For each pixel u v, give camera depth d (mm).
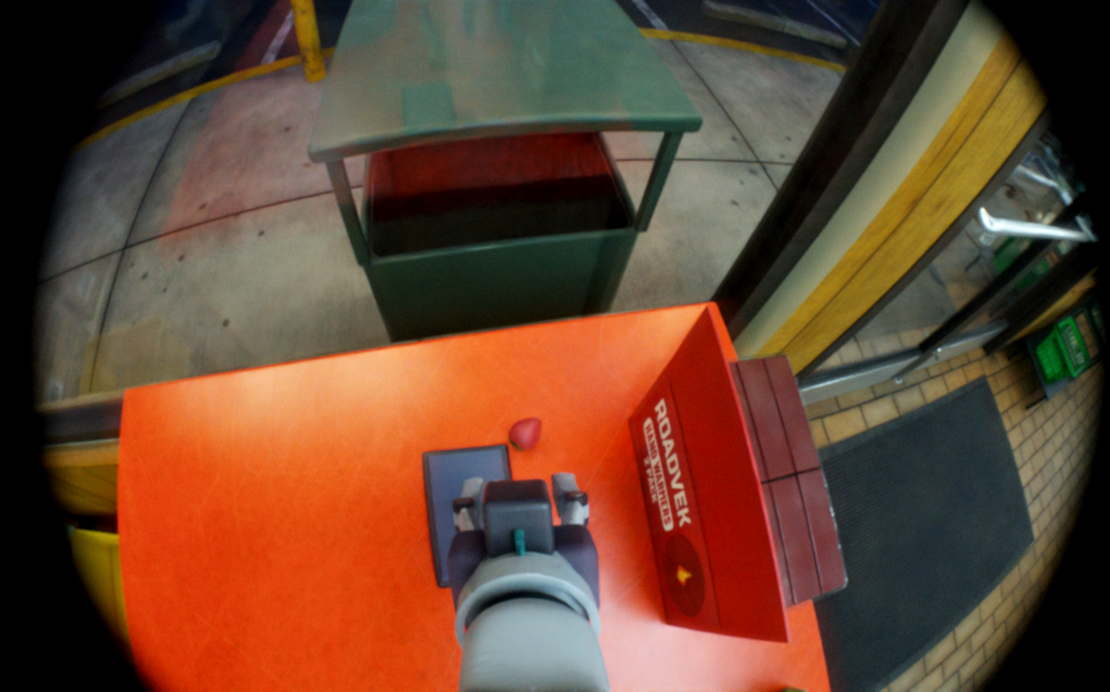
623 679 311
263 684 260
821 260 544
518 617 111
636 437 392
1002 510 1372
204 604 279
